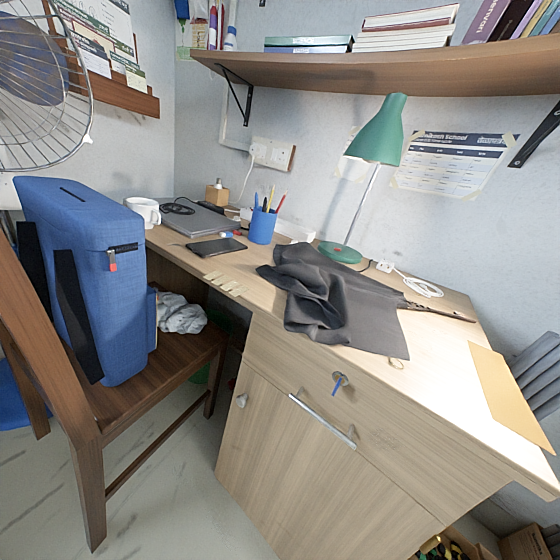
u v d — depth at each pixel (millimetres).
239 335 1343
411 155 693
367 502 432
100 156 987
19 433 820
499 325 697
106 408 504
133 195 1156
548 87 526
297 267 501
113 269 400
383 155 520
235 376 1143
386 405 357
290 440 505
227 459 686
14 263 256
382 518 423
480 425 309
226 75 794
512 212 622
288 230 828
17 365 655
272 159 892
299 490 534
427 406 313
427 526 379
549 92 547
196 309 733
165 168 1232
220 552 681
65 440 818
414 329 470
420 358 395
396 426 358
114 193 1084
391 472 387
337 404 408
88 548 653
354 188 797
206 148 1107
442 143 653
